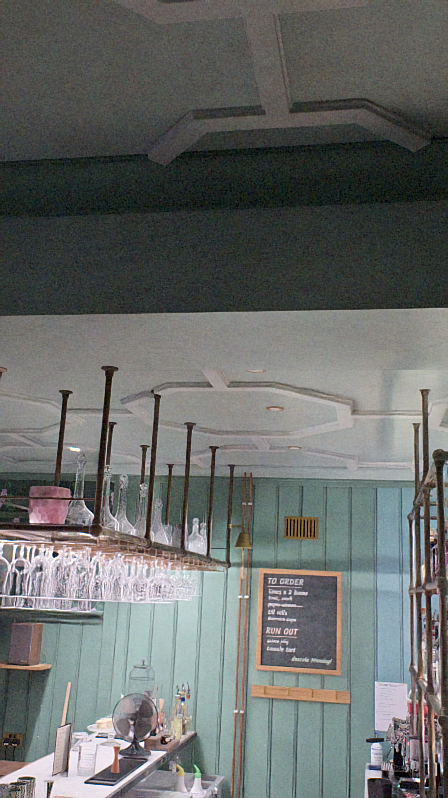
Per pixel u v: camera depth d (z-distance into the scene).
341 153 2.345
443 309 2.288
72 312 2.484
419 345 2.615
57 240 2.559
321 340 2.612
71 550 3.414
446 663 2.565
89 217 2.559
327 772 5.205
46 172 2.528
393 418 3.946
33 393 3.901
